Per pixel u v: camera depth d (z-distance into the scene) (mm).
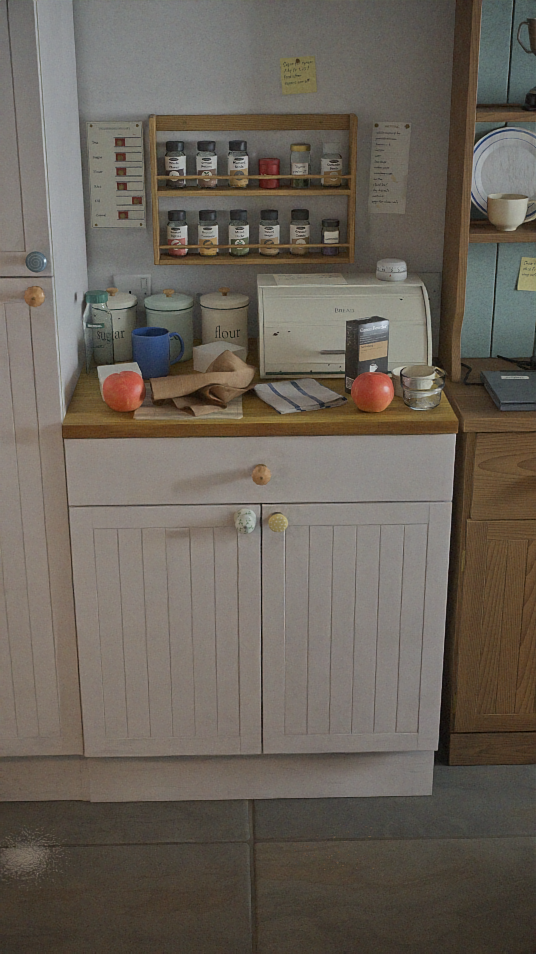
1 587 2562
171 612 2584
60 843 2686
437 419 2442
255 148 2824
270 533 2525
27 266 2291
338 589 2577
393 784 2818
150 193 2854
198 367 2730
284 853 2651
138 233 2887
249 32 2731
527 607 2781
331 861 2627
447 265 2858
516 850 2659
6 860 2632
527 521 2704
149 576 2552
